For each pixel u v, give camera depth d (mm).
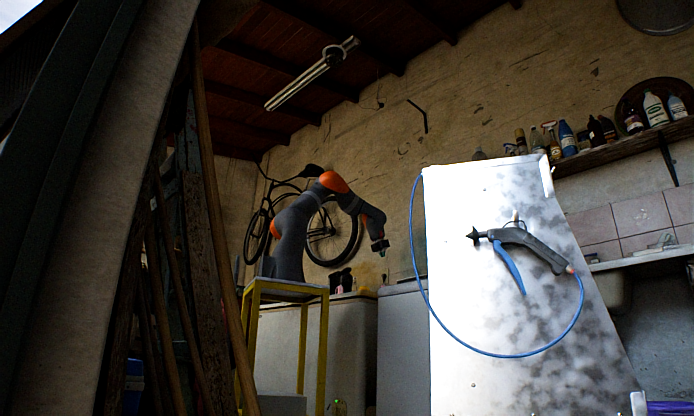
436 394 557
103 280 381
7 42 481
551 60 2411
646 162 1810
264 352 2606
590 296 528
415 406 1651
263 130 4568
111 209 406
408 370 1745
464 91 2933
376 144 3553
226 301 656
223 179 4775
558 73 2347
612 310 1475
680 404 1249
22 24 501
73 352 341
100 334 364
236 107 4010
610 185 1925
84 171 394
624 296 1466
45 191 327
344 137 3968
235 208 4791
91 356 352
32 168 333
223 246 676
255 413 621
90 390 342
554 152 2062
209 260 1403
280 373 2405
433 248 651
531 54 2546
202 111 723
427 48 3404
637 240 1740
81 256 371
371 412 1899
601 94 2090
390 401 1760
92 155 404
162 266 1685
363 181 3534
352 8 2798
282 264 1924
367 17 2916
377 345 1937
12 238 307
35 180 332
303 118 4215
